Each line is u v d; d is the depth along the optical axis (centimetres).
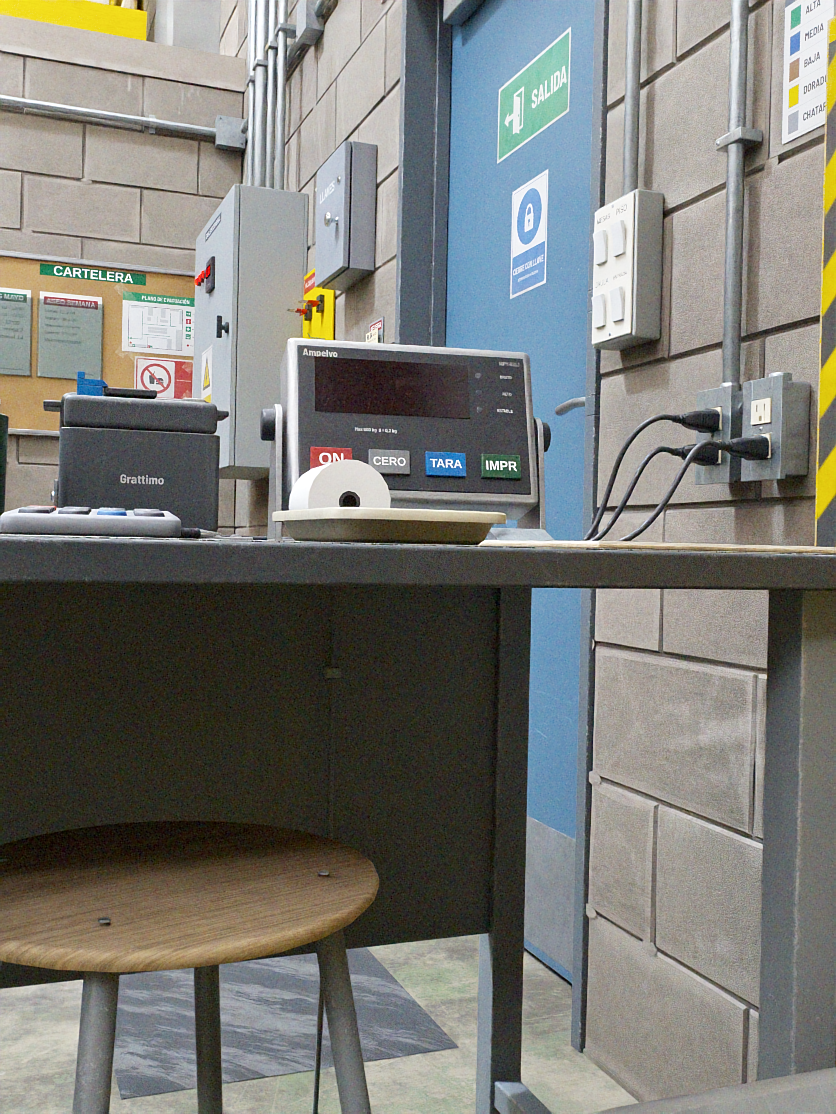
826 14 122.5
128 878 79.0
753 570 72.8
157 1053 163.9
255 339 317.8
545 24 208.2
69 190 388.1
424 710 123.9
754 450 123.1
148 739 113.1
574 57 197.6
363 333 273.3
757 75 134.0
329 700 119.9
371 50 271.4
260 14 353.5
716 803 139.0
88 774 111.0
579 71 195.8
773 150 130.7
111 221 393.1
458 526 71.7
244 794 116.7
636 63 154.8
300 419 106.2
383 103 263.2
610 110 166.9
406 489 107.0
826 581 75.0
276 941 69.2
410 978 196.4
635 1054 155.0
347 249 263.8
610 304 155.1
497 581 66.2
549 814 201.4
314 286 312.0
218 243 335.5
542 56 209.0
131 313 394.5
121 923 70.2
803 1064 79.9
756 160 133.9
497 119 227.4
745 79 133.2
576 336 195.1
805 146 126.4
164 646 113.5
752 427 126.5
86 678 110.8
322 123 311.0
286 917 72.2
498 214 226.1
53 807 109.9
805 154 125.6
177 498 92.9
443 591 124.5
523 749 127.3
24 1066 160.4
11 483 382.5
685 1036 144.2
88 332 388.9
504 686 126.3
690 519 145.0
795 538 126.1
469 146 240.5
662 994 149.2
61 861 83.2
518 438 110.9
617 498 161.8
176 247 401.5
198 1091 97.1
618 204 153.6
